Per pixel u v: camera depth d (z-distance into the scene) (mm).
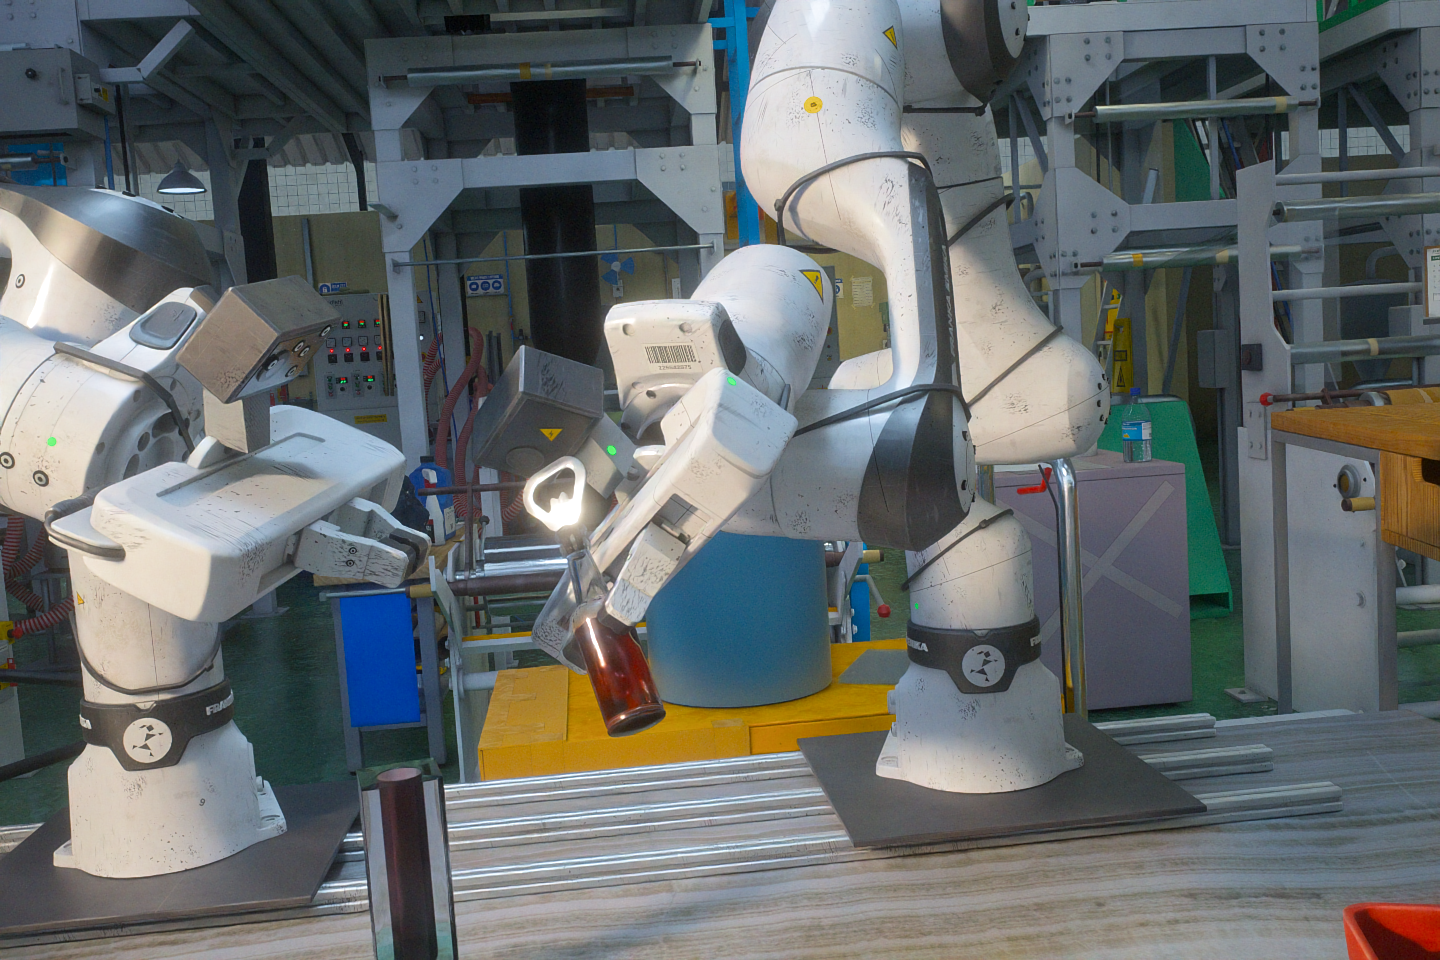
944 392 796
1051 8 4945
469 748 3620
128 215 714
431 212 5407
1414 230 5181
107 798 1087
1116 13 4967
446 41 5353
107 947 1007
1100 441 5561
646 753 2016
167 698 1089
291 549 620
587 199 6106
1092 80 4978
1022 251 5481
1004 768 1146
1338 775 1208
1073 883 1009
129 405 626
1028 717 1161
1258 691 4160
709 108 5461
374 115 5355
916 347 813
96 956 992
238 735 1145
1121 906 963
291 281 640
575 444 681
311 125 7276
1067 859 1055
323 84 6556
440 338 7554
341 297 8332
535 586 3452
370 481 684
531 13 5349
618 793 1288
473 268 13275
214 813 1108
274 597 6910
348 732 3950
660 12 5617
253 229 8966
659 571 623
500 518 5247
